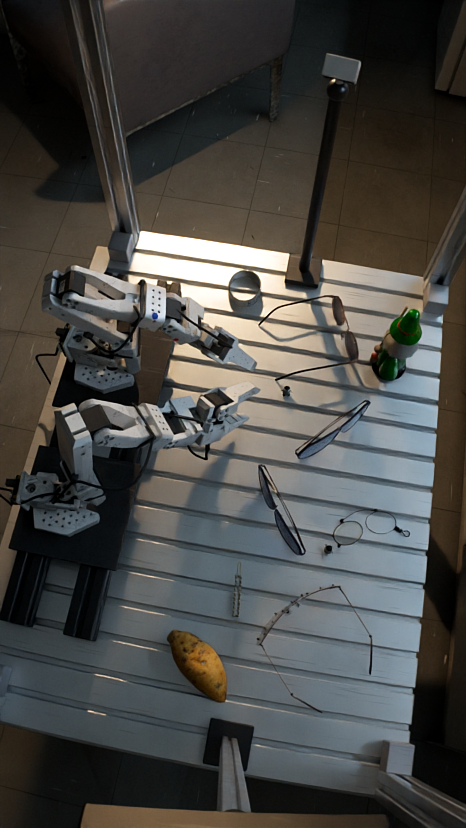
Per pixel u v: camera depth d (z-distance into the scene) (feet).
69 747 4.864
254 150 7.397
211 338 2.951
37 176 7.181
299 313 3.656
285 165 7.312
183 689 2.884
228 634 2.953
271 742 2.799
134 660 2.894
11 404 6.041
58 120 7.551
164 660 2.898
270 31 6.267
